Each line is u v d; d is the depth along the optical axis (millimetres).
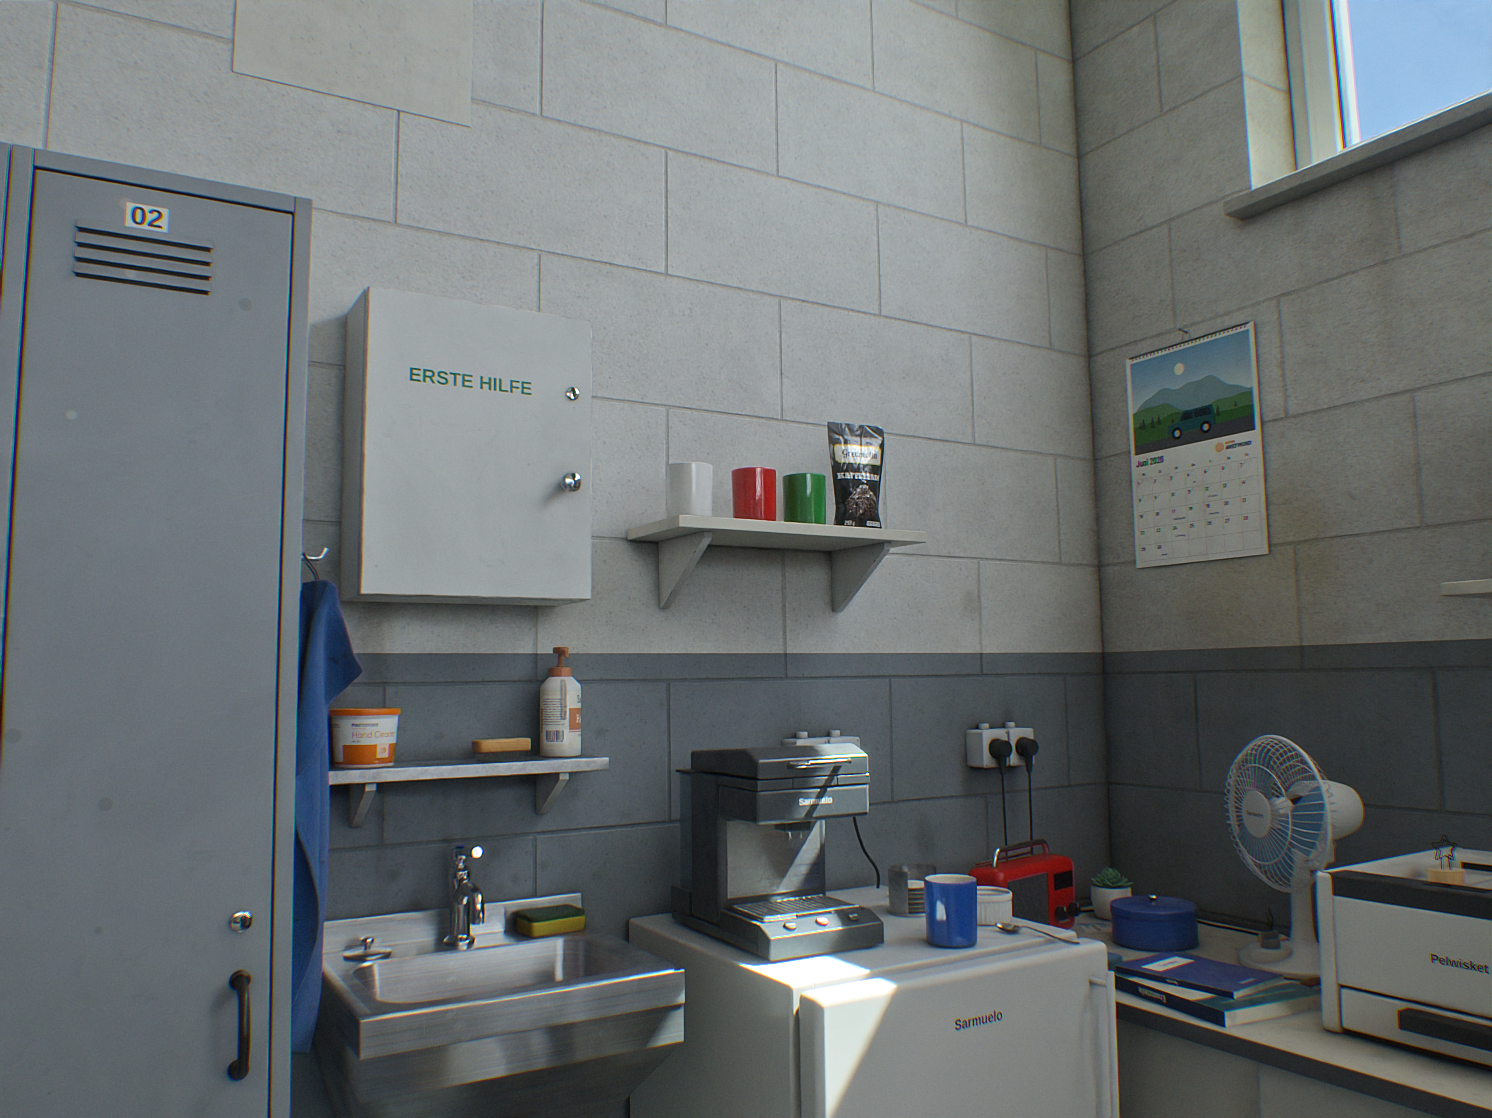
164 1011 1107
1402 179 2030
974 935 1671
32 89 1577
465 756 1810
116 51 1639
